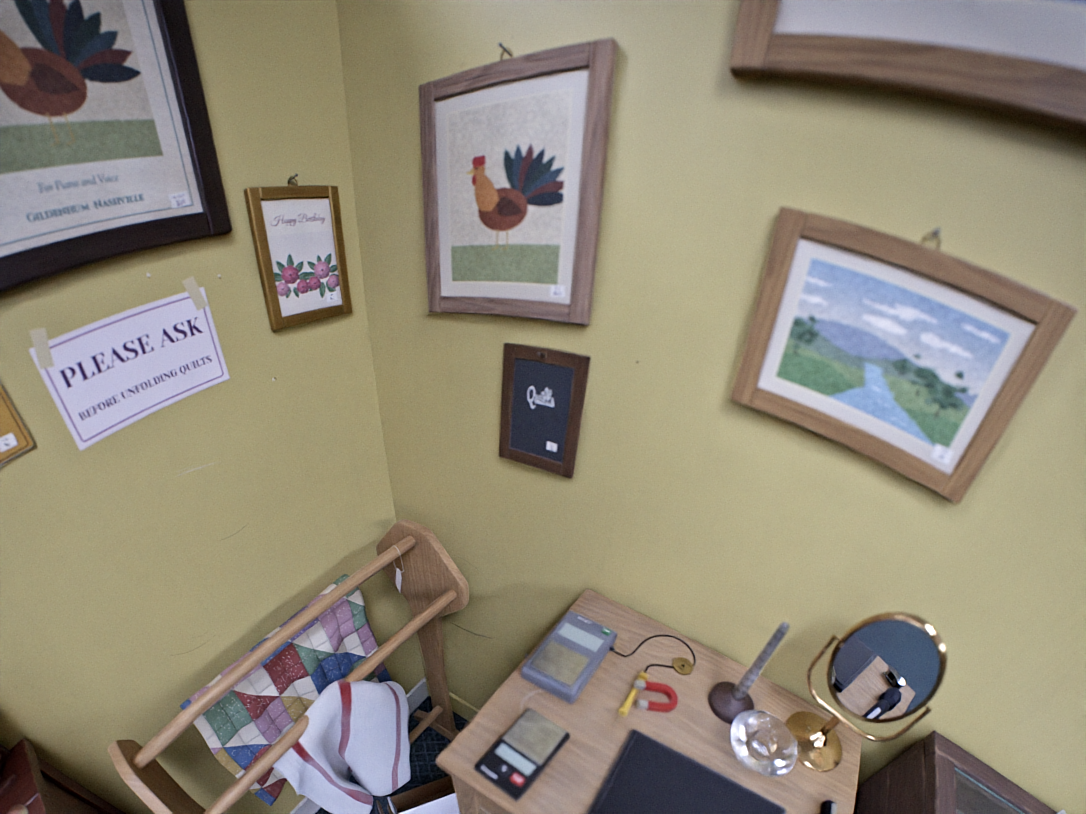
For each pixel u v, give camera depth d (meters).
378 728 0.796
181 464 0.527
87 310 0.296
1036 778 0.410
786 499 0.483
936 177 0.156
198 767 0.827
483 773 0.549
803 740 0.583
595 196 0.331
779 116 0.189
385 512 0.986
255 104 0.266
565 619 0.705
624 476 0.614
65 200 0.200
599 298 0.440
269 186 0.355
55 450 0.355
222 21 0.171
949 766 0.447
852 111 0.156
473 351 0.597
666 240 0.344
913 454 0.332
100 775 0.608
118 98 0.168
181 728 0.555
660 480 0.582
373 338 0.674
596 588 0.806
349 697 0.721
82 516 0.430
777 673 0.668
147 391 0.422
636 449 0.571
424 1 0.203
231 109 0.253
